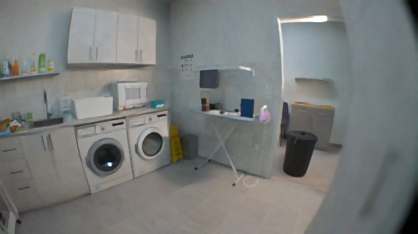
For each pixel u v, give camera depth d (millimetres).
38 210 878
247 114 1551
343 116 1962
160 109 1984
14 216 549
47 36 1265
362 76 266
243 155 1966
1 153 644
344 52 1751
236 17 1741
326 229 276
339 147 2031
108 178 1559
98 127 1450
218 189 1625
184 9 2354
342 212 225
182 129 2790
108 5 1780
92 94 1869
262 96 1693
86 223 972
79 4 1464
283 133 3050
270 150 1666
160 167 2140
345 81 1854
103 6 1729
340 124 2023
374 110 186
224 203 1376
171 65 2780
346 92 1866
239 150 2006
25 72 1057
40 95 1332
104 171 1487
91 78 1829
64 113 1497
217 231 1019
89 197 1348
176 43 2612
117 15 1640
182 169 2118
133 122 1758
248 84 1805
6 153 689
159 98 2726
